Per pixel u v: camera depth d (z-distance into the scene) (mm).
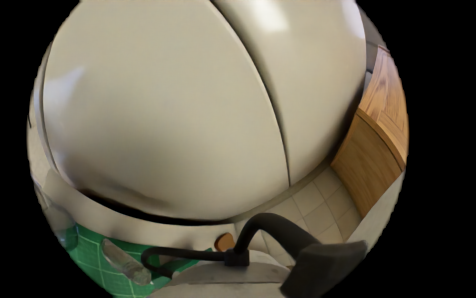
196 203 183
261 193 243
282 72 67
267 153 128
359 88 105
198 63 55
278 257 192
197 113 75
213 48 51
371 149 65
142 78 50
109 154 74
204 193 158
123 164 86
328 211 192
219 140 95
